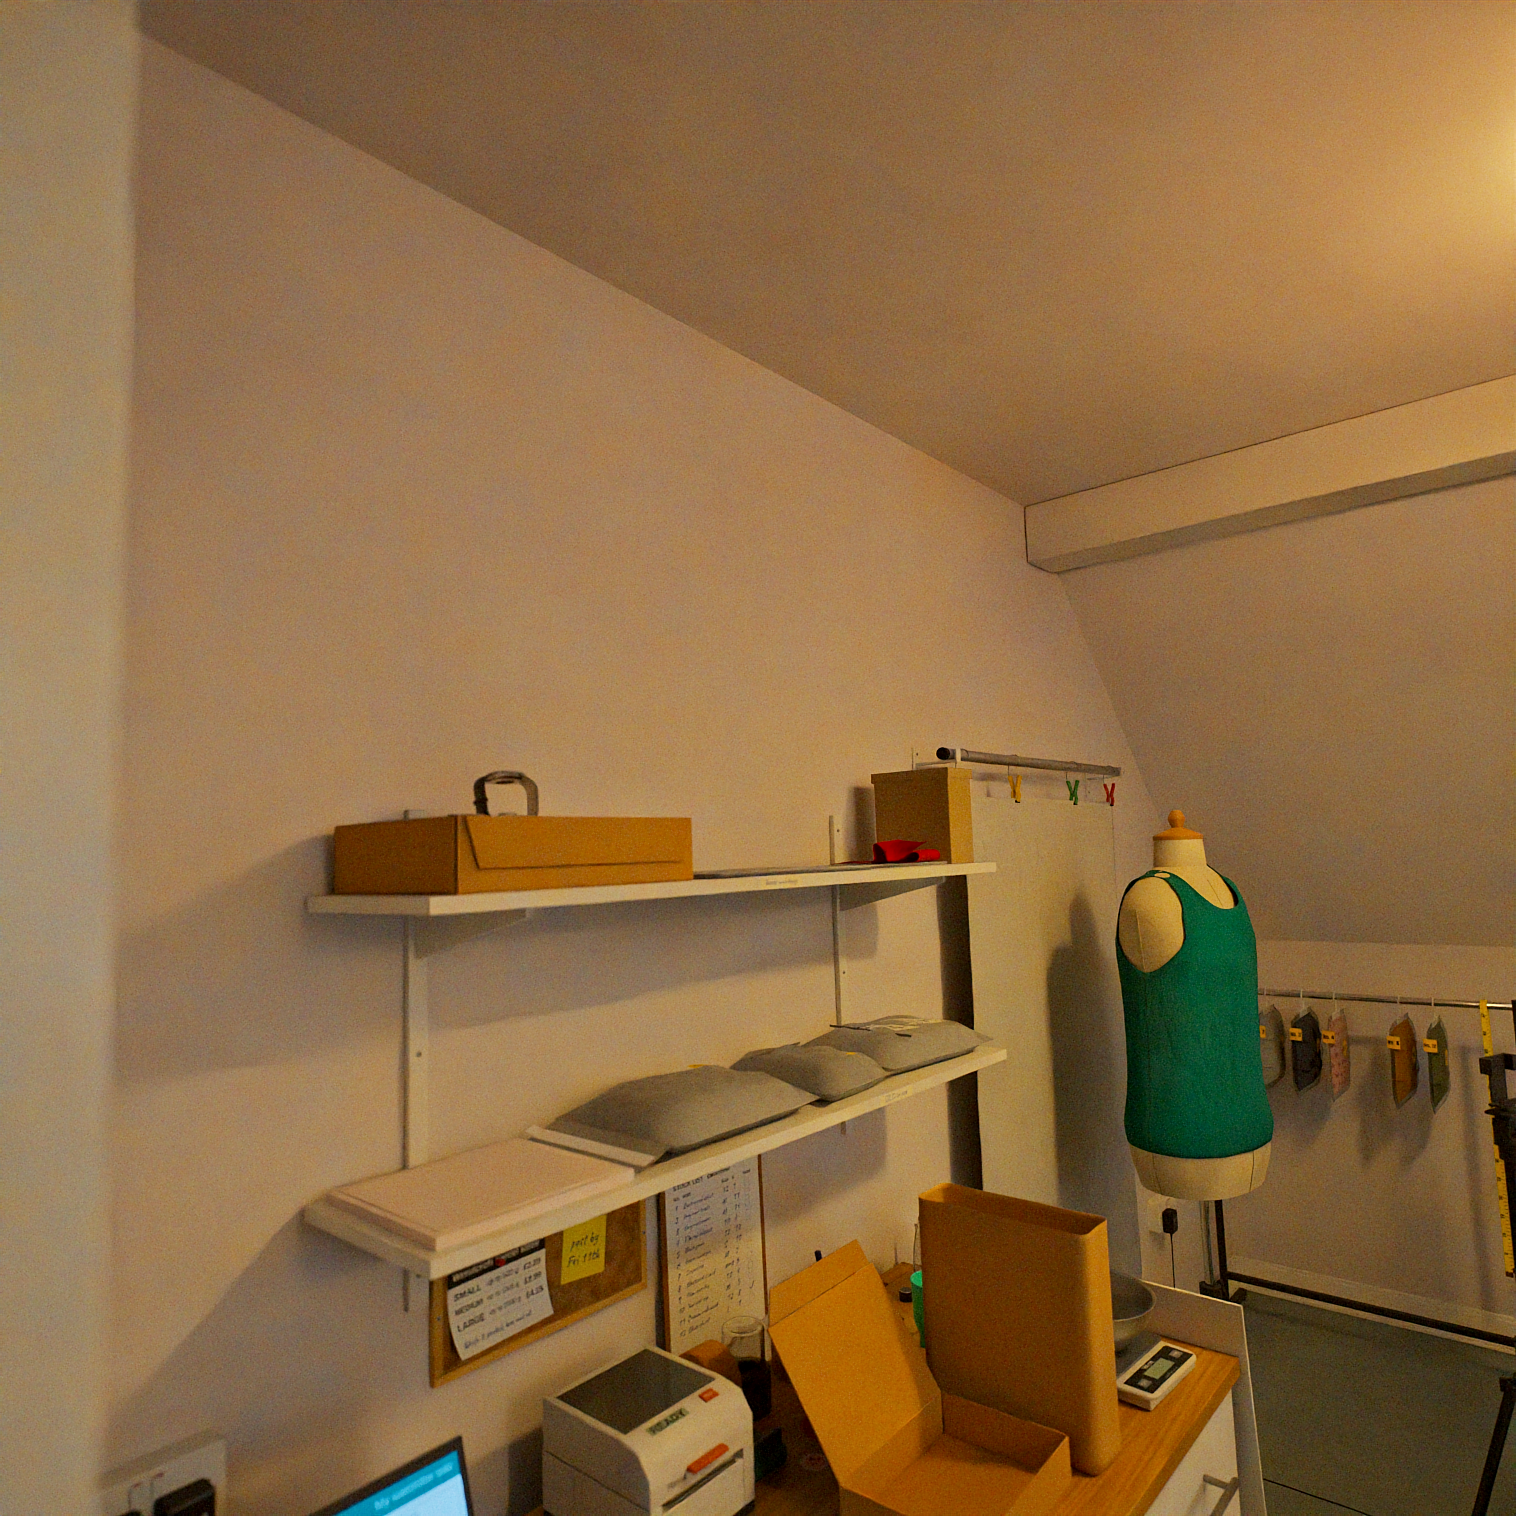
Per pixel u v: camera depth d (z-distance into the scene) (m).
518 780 1.234
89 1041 0.290
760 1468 1.285
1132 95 1.227
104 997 0.294
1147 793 3.242
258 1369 1.061
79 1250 0.284
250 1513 1.043
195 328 1.103
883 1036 1.673
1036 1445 1.292
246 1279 1.060
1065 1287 1.306
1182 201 1.434
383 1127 1.189
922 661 2.232
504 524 1.397
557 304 1.506
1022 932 2.300
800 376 1.924
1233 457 2.354
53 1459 0.275
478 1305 1.253
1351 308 1.742
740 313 1.692
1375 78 1.212
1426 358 1.935
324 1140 1.135
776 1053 1.584
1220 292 1.677
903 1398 1.330
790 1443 1.367
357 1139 1.164
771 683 1.818
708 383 1.756
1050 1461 1.220
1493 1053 3.037
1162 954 2.085
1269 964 3.456
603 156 1.302
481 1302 1.257
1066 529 2.619
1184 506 2.423
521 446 1.432
